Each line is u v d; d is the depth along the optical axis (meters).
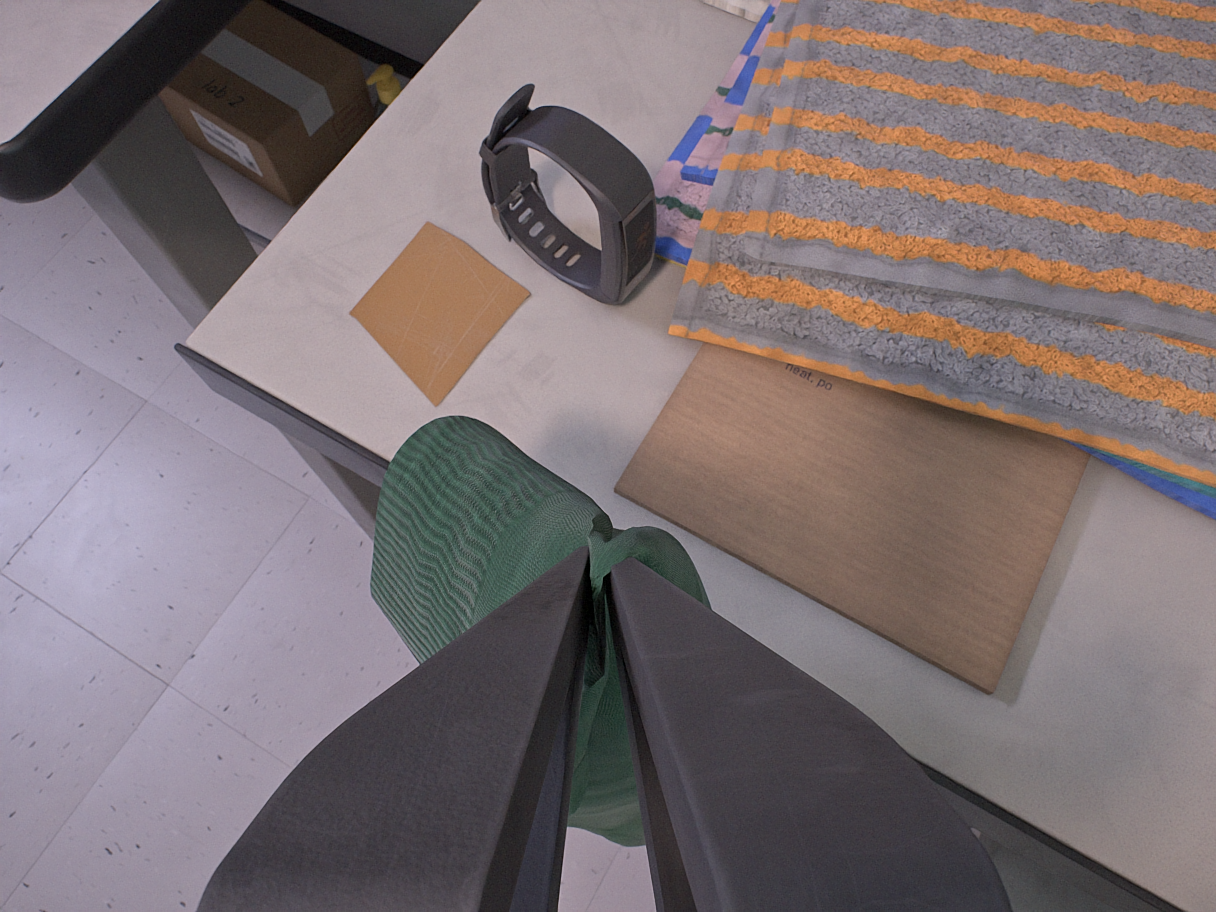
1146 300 0.261
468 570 0.158
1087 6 0.306
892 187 0.277
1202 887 0.235
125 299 1.366
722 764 0.073
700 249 0.289
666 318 0.302
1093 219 0.272
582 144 0.251
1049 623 0.262
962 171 0.279
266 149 1.083
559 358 0.297
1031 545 0.266
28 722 1.127
